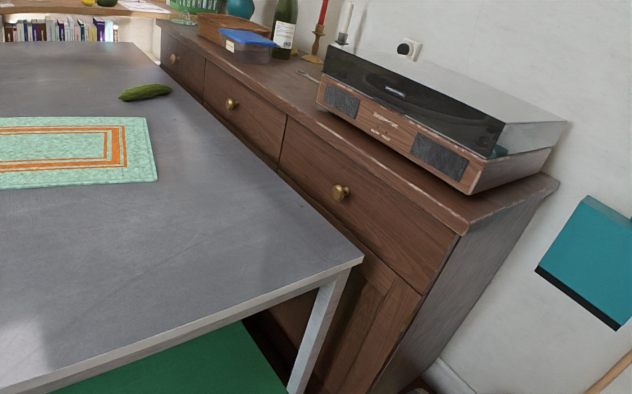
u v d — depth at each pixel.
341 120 0.785
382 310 0.726
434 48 1.013
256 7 1.666
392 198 0.650
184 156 0.788
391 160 0.654
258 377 0.903
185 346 0.926
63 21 1.560
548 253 0.797
